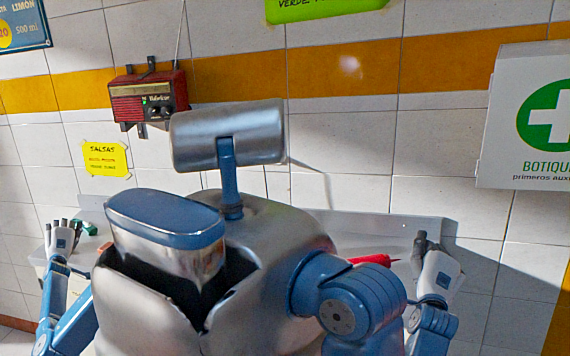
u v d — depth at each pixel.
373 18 1.482
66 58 2.142
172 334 0.933
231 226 1.002
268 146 0.958
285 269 0.962
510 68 1.276
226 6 1.689
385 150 1.659
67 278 1.872
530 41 1.318
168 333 0.938
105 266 1.071
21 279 3.192
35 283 3.133
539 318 1.669
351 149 1.716
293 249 0.960
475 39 1.379
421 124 1.561
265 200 1.064
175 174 2.159
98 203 2.468
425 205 1.681
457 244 1.690
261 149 0.966
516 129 1.337
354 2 1.485
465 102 1.468
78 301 1.474
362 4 1.477
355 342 0.933
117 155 2.269
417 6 1.410
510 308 1.704
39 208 2.744
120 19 1.917
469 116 1.481
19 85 2.359
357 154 1.714
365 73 1.571
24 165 2.629
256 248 0.947
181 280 0.939
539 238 1.547
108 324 1.106
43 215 2.757
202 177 2.095
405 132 1.598
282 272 0.960
